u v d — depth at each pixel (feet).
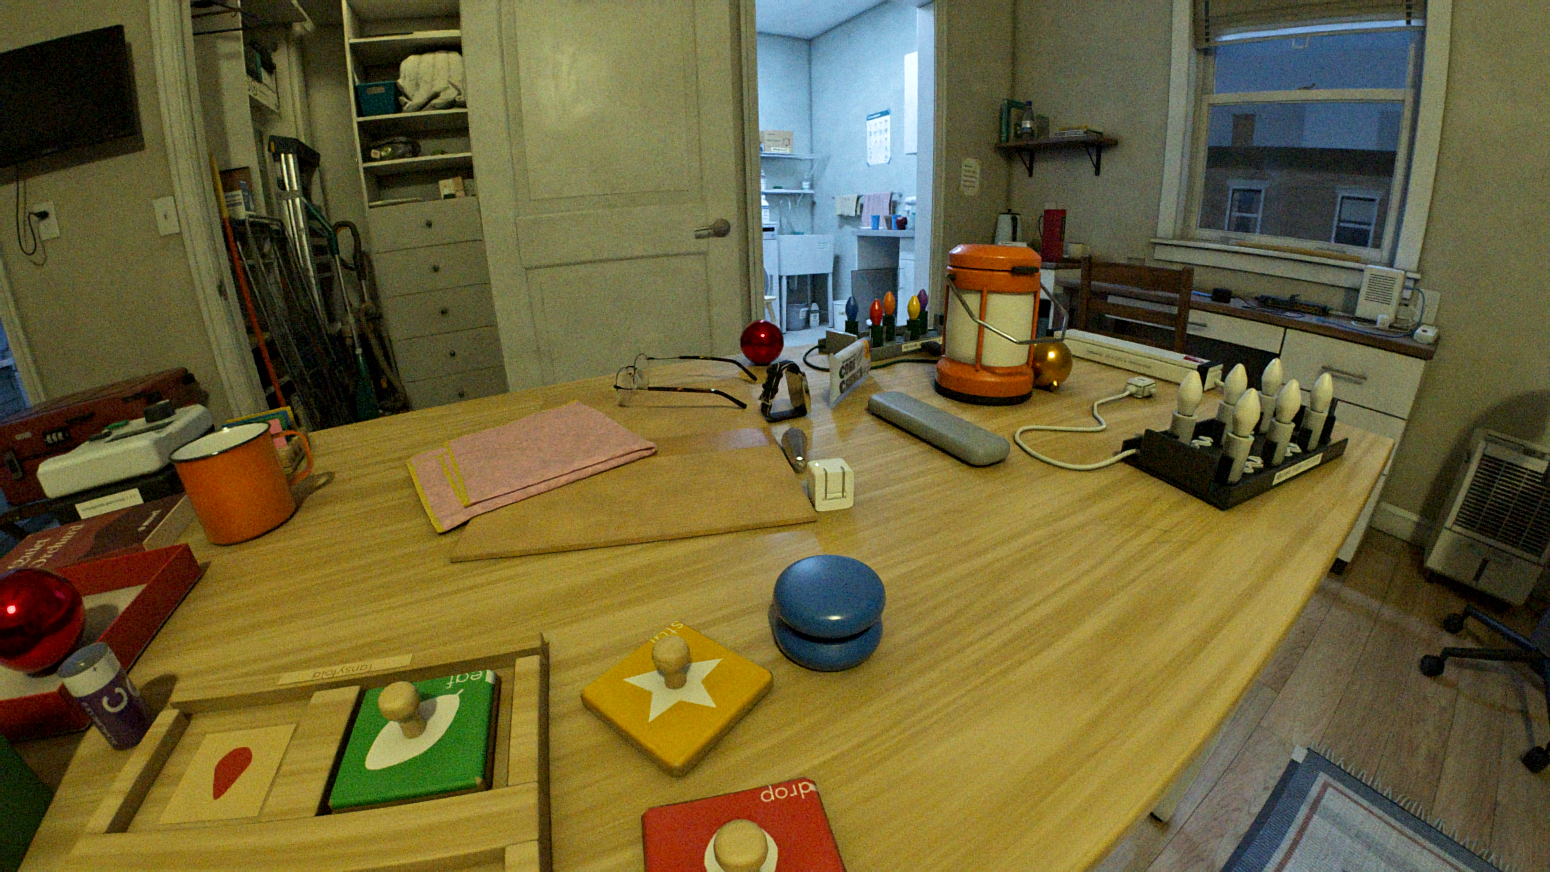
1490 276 3.438
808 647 0.783
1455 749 2.315
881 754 0.653
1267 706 3.072
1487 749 2.218
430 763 0.566
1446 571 3.699
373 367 7.595
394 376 7.594
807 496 1.326
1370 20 3.733
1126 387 2.023
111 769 0.499
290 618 0.870
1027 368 1.943
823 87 14.721
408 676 0.720
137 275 3.730
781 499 1.282
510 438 1.646
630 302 6.136
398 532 1.184
